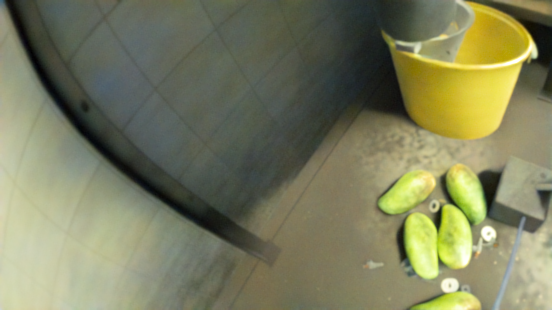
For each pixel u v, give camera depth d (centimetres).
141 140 32.0
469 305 44.7
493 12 62.2
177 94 36.4
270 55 52.5
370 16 80.0
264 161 60.6
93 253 24.1
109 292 26.7
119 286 29.2
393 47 57.6
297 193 70.6
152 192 30.6
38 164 12.8
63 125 17.6
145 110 31.6
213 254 51.9
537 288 48.6
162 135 35.6
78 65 18.3
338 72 75.8
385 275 55.7
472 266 54.0
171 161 38.4
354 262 58.2
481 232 57.9
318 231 63.6
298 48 59.0
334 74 74.5
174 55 33.6
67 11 13.1
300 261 59.7
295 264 59.4
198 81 39.4
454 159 69.8
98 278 24.6
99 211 25.7
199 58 38.1
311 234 63.4
